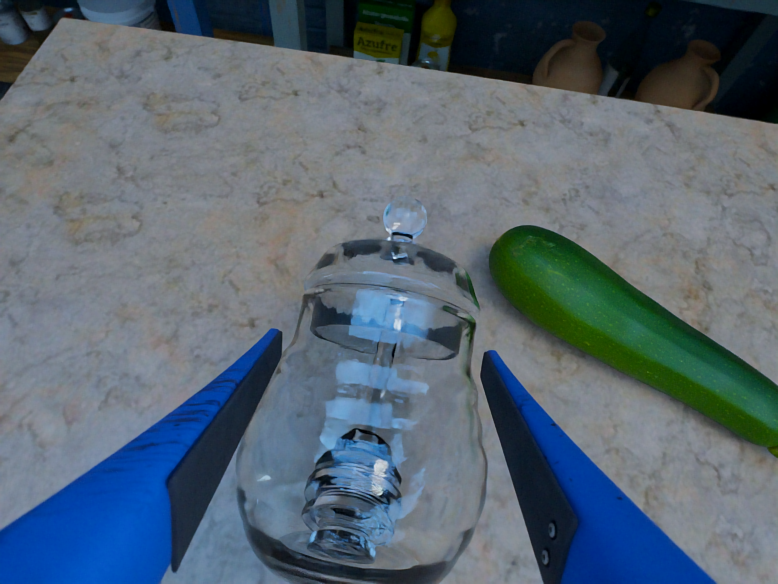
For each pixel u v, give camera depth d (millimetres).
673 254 335
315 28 1615
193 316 288
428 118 379
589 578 78
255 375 136
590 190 357
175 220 319
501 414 138
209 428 102
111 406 260
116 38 398
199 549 232
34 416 255
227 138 355
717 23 1425
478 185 351
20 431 251
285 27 962
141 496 79
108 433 254
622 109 401
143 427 256
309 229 323
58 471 243
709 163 379
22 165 331
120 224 314
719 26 1432
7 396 259
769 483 266
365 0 1338
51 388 262
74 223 312
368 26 1334
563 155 371
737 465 269
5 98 358
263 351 149
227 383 122
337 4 1438
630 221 346
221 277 301
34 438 250
